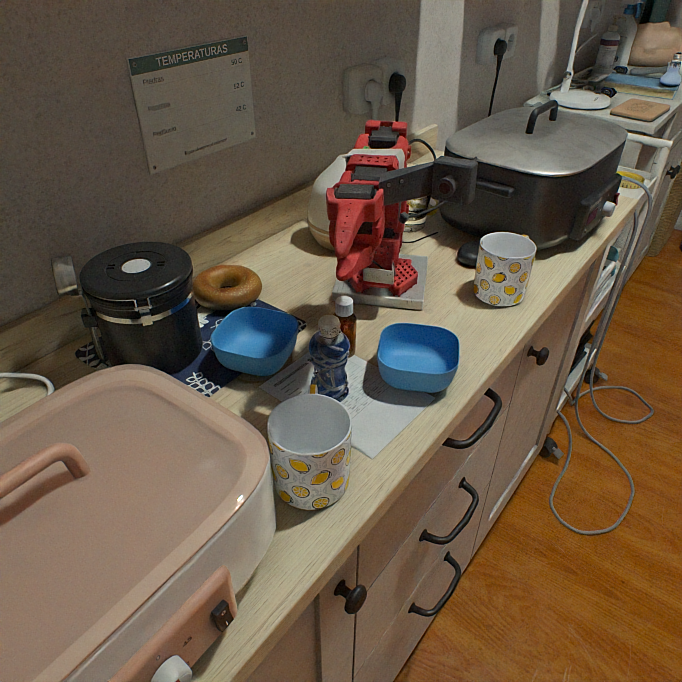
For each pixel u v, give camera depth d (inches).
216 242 36.35
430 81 51.15
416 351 29.56
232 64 32.88
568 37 74.56
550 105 38.91
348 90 41.53
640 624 52.21
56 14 24.56
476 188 36.70
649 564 57.00
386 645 38.26
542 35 67.48
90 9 25.60
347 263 18.37
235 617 18.81
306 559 20.50
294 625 24.07
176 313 26.77
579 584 55.24
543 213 35.93
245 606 19.11
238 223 37.31
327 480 21.13
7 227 26.24
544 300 34.22
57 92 25.79
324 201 36.60
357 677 35.08
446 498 36.31
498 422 40.41
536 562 57.06
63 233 28.54
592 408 74.75
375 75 41.89
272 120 37.23
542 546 58.50
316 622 25.92
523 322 32.38
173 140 31.59
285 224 41.22
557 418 73.22
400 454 24.48
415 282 33.96
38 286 28.53
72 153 27.39
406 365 28.89
